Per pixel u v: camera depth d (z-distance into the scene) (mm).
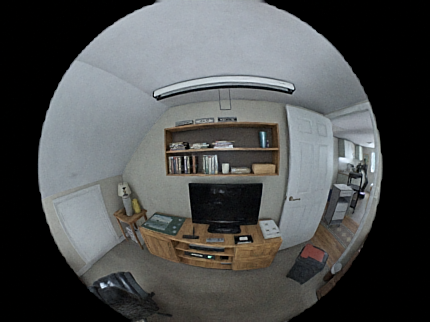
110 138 818
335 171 1886
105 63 184
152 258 1058
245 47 327
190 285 710
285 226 1039
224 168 1099
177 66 510
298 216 1000
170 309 285
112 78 357
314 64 207
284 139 1062
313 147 872
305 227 1000
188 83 704
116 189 1378
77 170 534
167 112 1249
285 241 1066
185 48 346
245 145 1148
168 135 1172
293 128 891
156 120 1278
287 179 1114
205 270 973
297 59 264
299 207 991
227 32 225
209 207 1101
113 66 260
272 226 958
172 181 1359
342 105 370
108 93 435
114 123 734
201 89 722
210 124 1021
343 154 1521
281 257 945
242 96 1011
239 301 436
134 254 1018
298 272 462
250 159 1158
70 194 444
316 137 845
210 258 961
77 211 513
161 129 1292
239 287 649
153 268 875
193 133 1224
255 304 334
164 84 710
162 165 1354
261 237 884
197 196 1105
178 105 1213
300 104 882
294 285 368
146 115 1050
